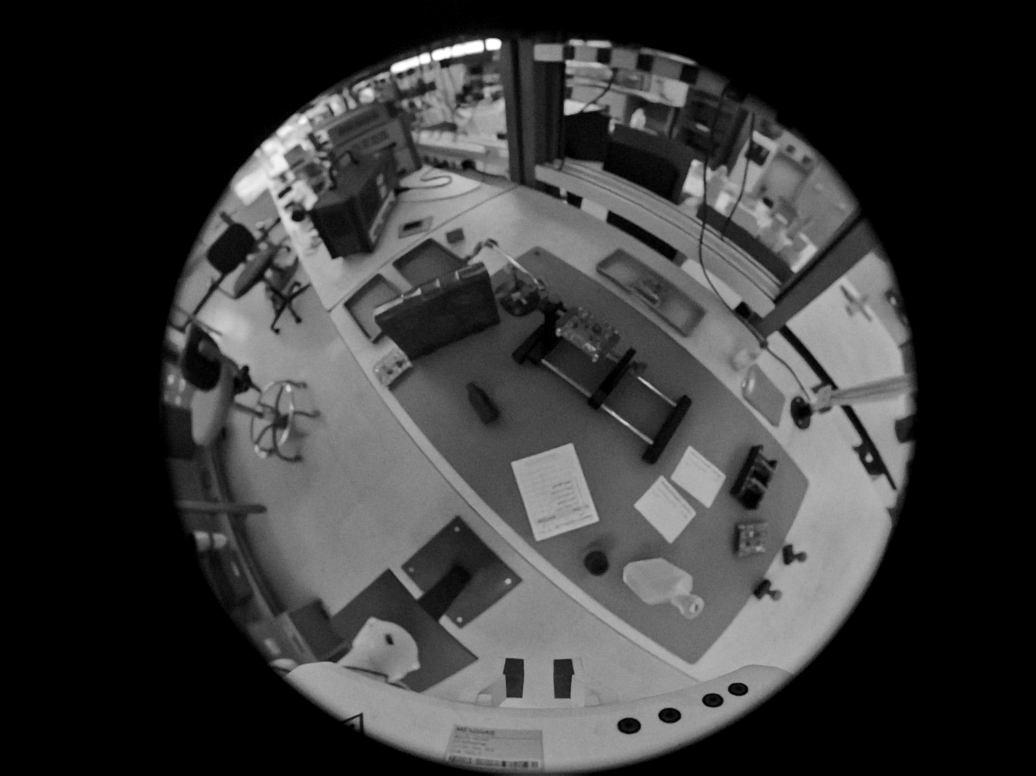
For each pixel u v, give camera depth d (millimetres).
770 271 514
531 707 788
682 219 533
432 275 566
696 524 391
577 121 603
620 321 518
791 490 396
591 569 344
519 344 501
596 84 1598
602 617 346
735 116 1089
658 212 531
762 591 320
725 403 460
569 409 460
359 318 534
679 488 413
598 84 1602
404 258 580
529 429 450
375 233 595
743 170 1589
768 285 474
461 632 952
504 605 1008
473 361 491
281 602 896
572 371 483
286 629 617
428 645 450
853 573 299
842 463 404
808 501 385
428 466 1220
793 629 285
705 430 444
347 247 564
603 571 338
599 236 610
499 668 84
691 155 476
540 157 593
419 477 1202
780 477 407
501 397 468
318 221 443
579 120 598
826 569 322
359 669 271
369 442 1256
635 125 819
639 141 540
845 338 533
